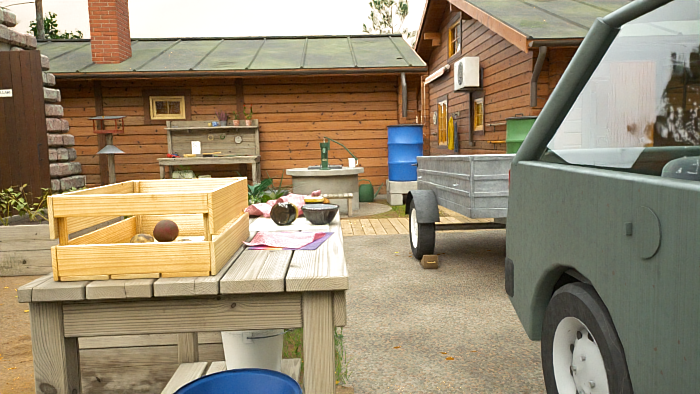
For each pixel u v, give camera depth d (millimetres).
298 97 9101
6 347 2744
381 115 9186
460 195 3628
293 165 9211
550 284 1860
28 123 5473
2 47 6318
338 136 9192
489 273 3981
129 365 2153
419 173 5259
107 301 985
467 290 3547
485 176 3355
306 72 8467
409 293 3509
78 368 1045
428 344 2627
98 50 9010
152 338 2146
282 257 1135
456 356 2474
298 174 7589
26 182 5544
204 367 1860
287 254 1164
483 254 4640
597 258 1440
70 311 984
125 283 956
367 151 9237
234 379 1550
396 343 2650
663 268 1157
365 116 9177
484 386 2170
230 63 8971
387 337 2733
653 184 1185
